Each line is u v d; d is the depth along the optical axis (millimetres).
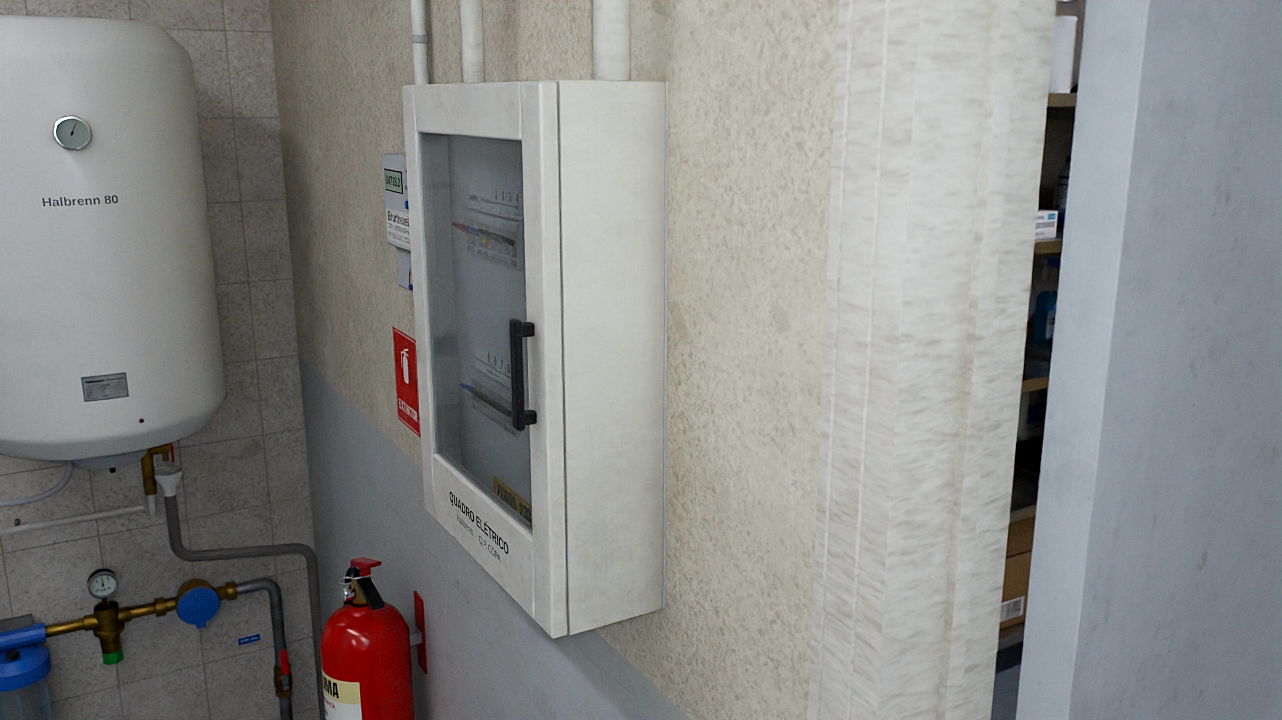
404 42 1476
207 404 1942
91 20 1699
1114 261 692
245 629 2464
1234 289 776
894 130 654
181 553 2213
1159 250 712
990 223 681
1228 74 714
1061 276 728
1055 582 766
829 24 704
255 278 2309
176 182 1822
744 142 804
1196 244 735
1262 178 765
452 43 1315
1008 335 738
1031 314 3689
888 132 659
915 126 641
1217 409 798
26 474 2157
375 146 1662
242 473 2384
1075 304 721
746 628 886
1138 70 661
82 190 1696
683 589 972
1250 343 805
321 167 1989
